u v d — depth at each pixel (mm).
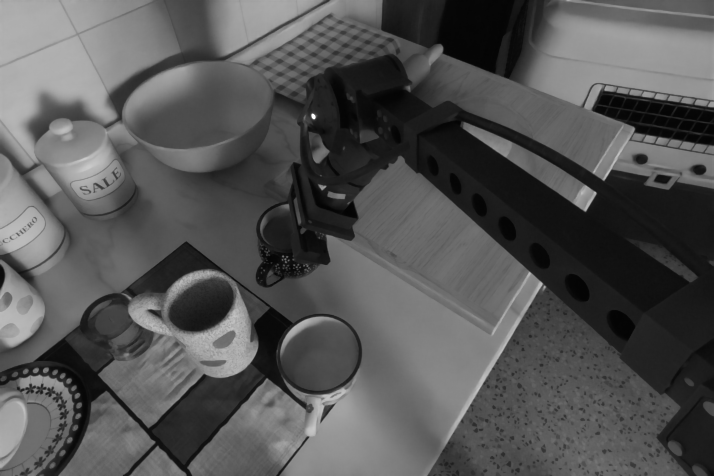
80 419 476
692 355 179
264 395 510
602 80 1157
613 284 206
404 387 518
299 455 473
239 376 524
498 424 1309
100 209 647
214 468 464
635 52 1100
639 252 220
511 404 1345
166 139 741
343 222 519
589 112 807
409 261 604
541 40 1165
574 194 681
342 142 429
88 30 650
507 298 569
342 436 485
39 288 599
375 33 972
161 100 744
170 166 670
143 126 707
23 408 468
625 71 1128
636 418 1322
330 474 462
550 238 232
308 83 493
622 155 1275
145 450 475
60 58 638
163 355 540
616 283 206
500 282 584
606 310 213
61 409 491
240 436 484
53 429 479
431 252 613
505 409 1336
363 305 585
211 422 492
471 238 628
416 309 581
